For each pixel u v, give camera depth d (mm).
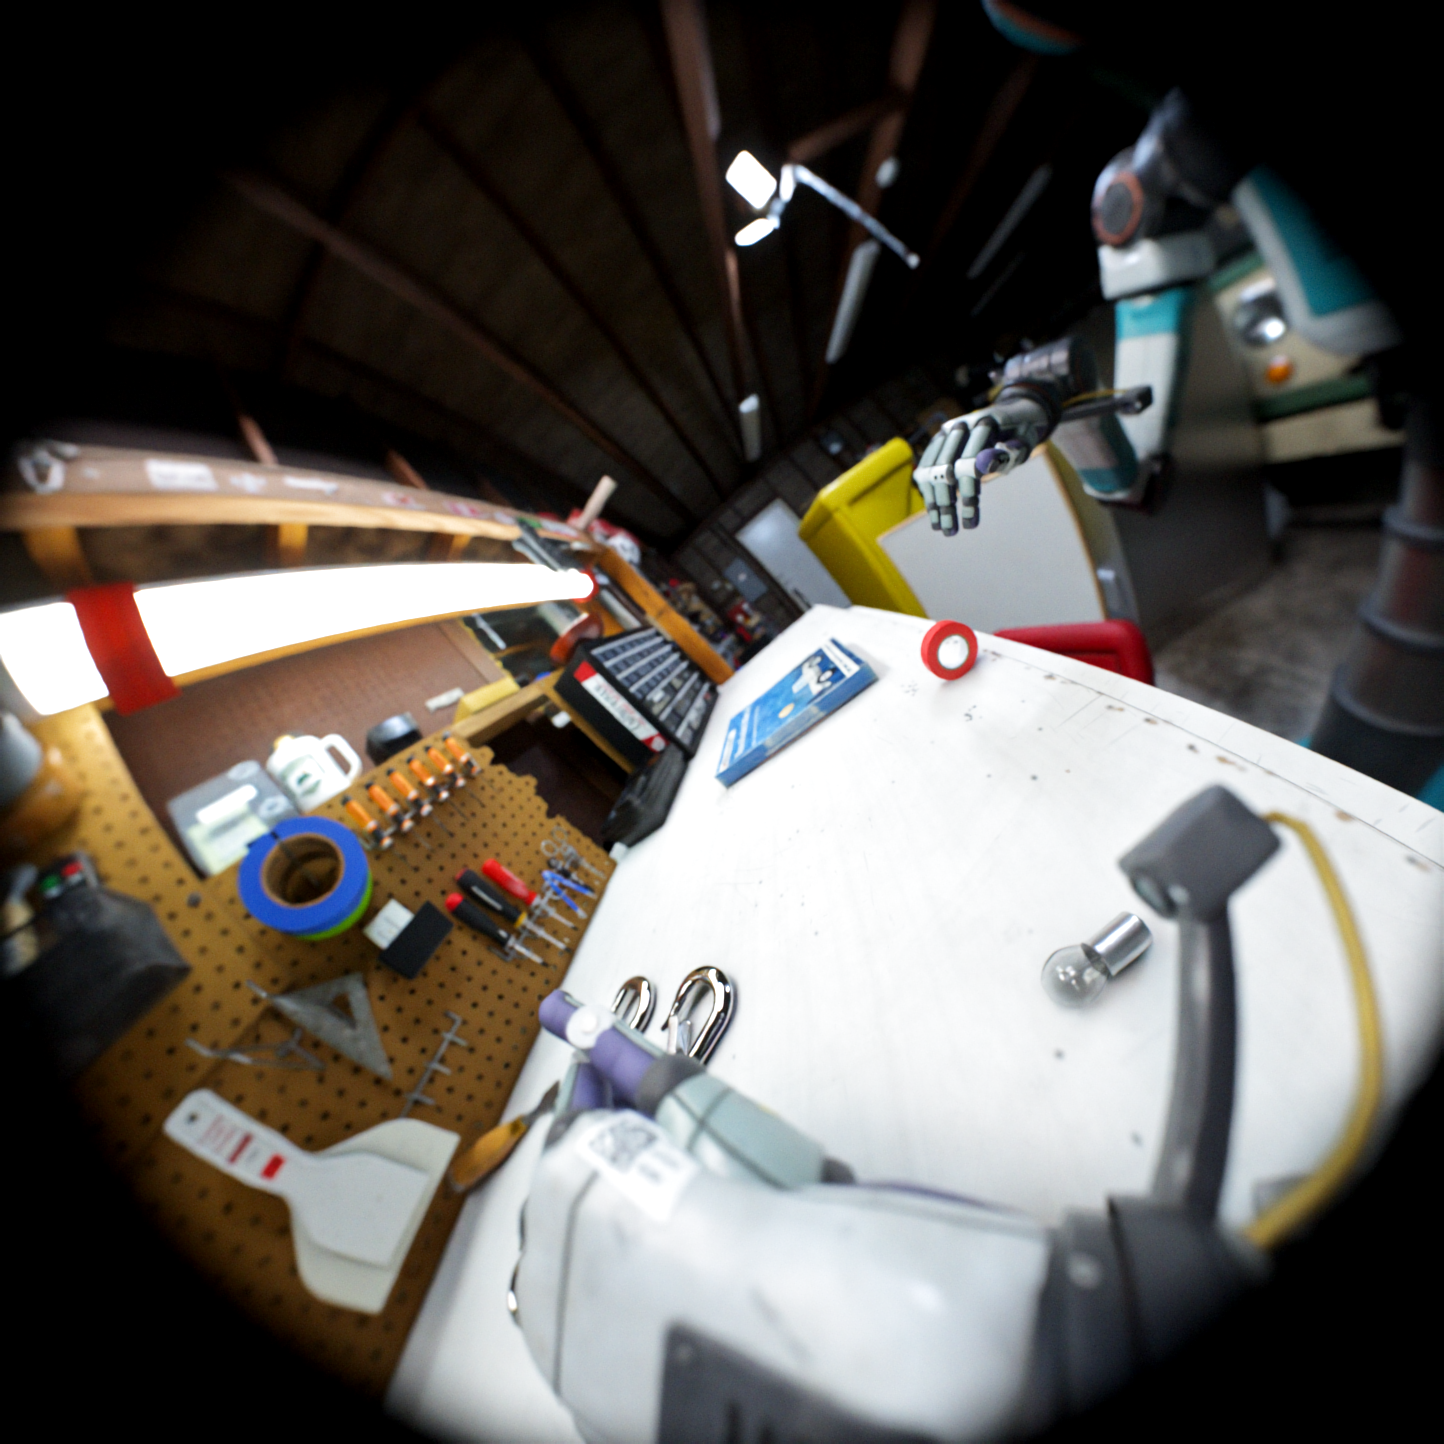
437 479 973
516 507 1536
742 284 1105
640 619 1829
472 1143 108
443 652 582
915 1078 68
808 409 2837
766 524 4094
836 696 370
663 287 1006
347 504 210
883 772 237
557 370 1241
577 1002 75
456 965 236
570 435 1806
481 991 238
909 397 2825
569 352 1166
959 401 2623
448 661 585
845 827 224
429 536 447
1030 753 138
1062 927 72
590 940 375
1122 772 85
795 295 1329
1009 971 77
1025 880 99
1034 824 112
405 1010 160
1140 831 66
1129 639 300
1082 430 129
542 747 706
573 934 391
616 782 857
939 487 162
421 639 538
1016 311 1599
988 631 1137
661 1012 187
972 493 144
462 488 1128
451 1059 159
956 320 1950
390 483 690
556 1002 73
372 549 340
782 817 298
